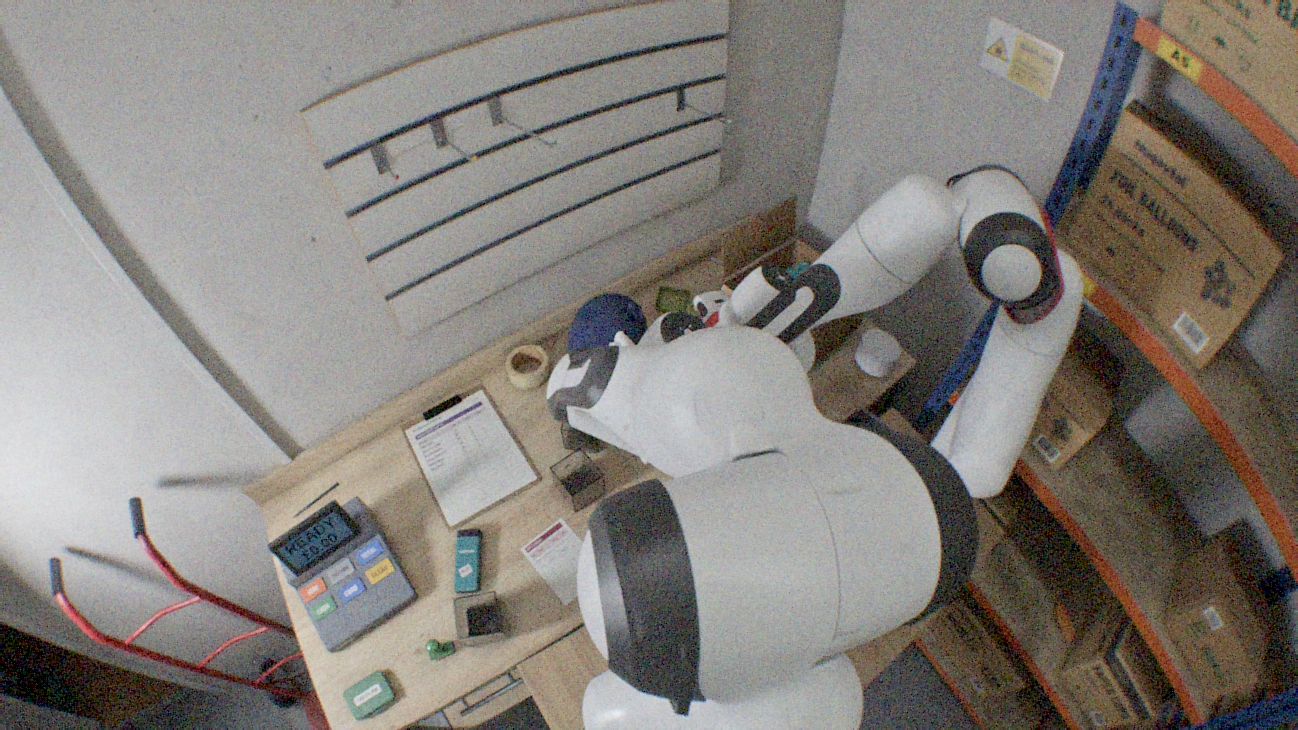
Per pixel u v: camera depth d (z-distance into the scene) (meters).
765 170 1.289
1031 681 1.153
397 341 1.066
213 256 0.714
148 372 0.769
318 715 1.617
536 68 0.764
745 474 0.221
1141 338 0.449
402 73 0.662
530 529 1.013
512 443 1.129
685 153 1.077
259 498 1.115
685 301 1.295
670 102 0.950
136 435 0.829
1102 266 0.504
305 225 0.776
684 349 0.288
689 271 1.369
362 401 1.128
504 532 1.017
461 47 0.681
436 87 0.707
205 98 0.540
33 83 0.357
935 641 1.350
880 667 0.715
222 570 1.237
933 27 0.778
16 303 0.527
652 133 0.990
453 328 1.127
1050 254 0.328
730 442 0.260
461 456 1.128
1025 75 0.640
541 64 0.762
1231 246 0.235
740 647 0.191
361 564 0.958
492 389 1.227
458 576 0.952
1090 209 0.481
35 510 0.756
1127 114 0.329
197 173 0.609
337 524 0.925
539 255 1.084
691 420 0.269
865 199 1.312
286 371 0.956
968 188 0.417
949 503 0.191
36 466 0.708
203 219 0.663
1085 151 0.417
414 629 0.925
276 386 0.965
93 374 0.696
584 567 0.229
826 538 0.189
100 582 0.990
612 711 0.440
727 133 1.117
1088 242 0.512
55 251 0.530
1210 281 0.297
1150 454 0.697
